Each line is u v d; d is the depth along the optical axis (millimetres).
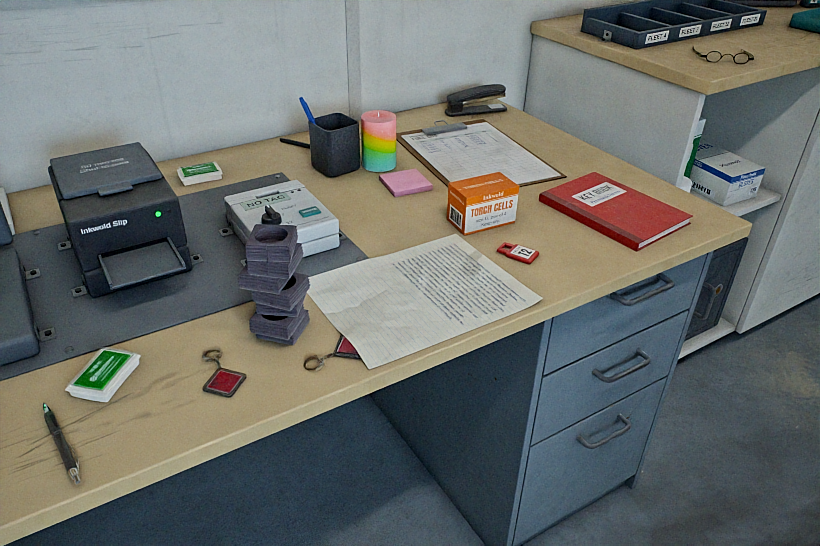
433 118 1499
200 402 758
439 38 1497
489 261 1007
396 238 1063
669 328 1235
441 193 1195
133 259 886
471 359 1236
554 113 1642
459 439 1380
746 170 1614
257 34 1276
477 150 1343
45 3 1071
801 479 1574
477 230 1079
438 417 1440
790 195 1667
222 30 1238
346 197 1178
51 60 1115
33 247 1023
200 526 1451
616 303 1088
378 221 1108
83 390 753
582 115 1562
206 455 715
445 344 848
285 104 1379
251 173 1254
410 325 878
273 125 1388
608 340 1135
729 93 1728
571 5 1653
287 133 1415
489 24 1550
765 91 1644
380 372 803
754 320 1921
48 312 889
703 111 1809
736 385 1838
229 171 1260
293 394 771
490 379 1196
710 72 1286
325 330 868
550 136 1420
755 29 1565
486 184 1072
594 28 1492
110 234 879
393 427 1696
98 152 994
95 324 869
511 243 1054
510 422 1178
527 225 1102
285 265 774
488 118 1503
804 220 1762
